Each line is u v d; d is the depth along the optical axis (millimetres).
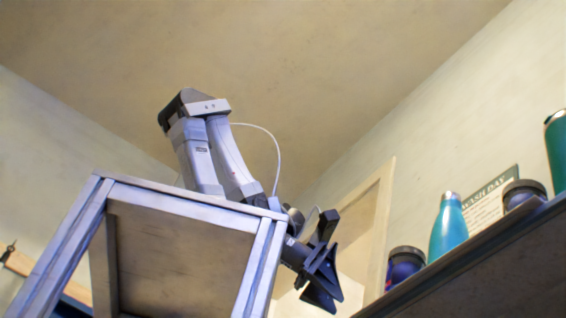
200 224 1036
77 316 2503
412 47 2552
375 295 1984
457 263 998
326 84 2741
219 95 2888
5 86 2971
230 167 1376
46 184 2805
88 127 3099
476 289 1002
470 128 2093
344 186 2738
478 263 977
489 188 1791
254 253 996
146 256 1178
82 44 2859
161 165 3214
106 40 2820
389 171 2401
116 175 1072
